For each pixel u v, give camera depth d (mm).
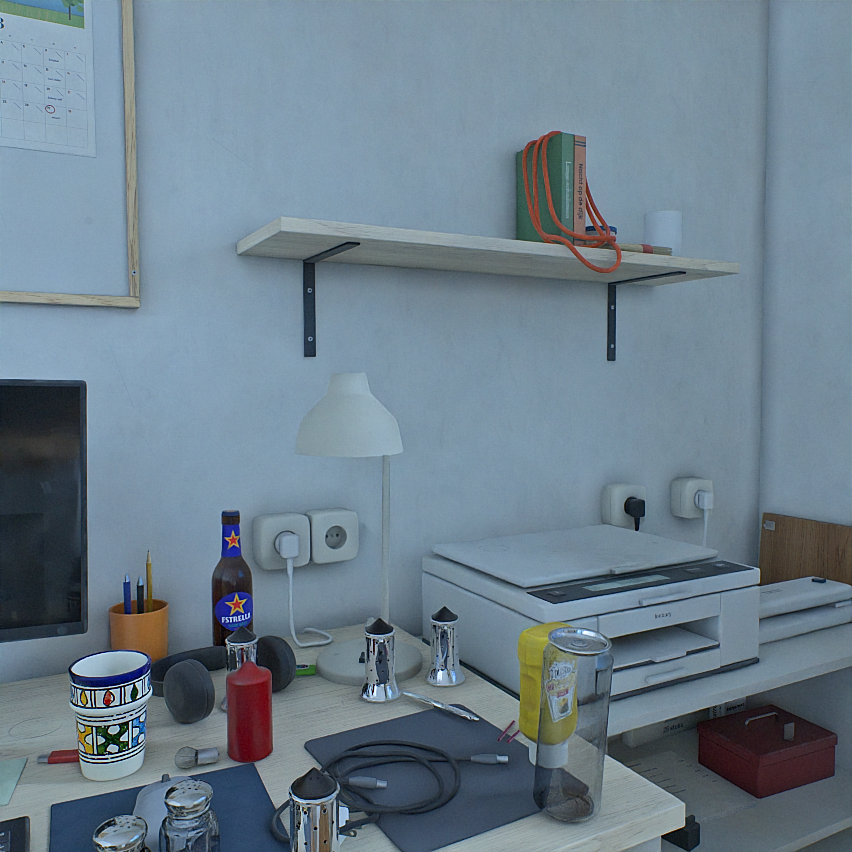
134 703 812
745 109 1763
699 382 1734
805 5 1705
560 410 1550
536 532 1536
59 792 790
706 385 1745
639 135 1615
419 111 1369
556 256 1256
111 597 1162
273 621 1285
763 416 1832
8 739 908
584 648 724
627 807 758
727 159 1743
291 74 1255
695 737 1623
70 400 967
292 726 939
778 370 1793
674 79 1655
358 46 1308
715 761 1470
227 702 855
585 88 1542
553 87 1505
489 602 1155
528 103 1479
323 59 1280
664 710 1083
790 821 1312
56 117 1085
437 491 1423
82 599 985
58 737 913
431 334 1402
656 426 1677
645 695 1126
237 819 734
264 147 1240
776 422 1801
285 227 1037
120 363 1152
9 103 1057
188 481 1208
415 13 1356
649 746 1584
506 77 1452
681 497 1682
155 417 1180
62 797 780
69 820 734
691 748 1574
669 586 1140
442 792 773
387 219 1349
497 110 1446
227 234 1219
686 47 1667
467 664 1220
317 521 1267
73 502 974
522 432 1508
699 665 1172
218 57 1199
